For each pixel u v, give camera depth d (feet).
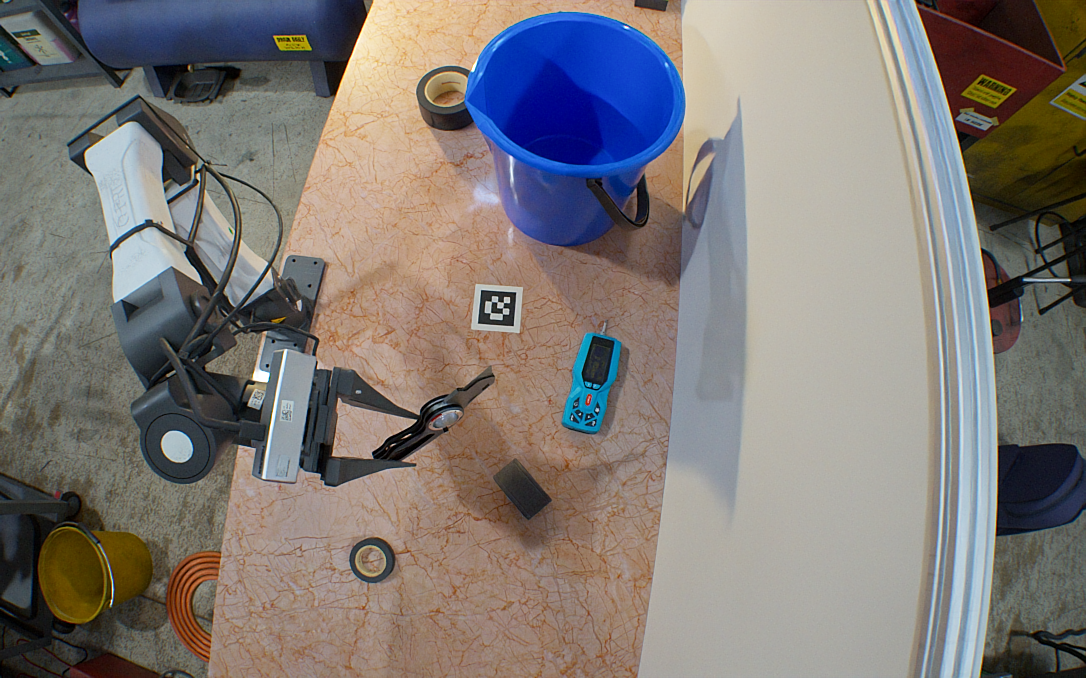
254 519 2.407
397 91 3.033
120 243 1.223
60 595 3.853
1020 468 4.322
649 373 2.601
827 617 0.956
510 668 2.242
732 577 1.492
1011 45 2.806
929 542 0.716
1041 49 3.002
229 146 5.867
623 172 1.918
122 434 4.973
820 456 1.139
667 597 2.074
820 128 1.292
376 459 1.526
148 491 4.826
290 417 1.098
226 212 5.631
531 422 2.541
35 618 4.009
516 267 2.738
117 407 5.048
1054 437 4.934
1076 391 5.080
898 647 0.716
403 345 2.634
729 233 2.017
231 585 2.319
